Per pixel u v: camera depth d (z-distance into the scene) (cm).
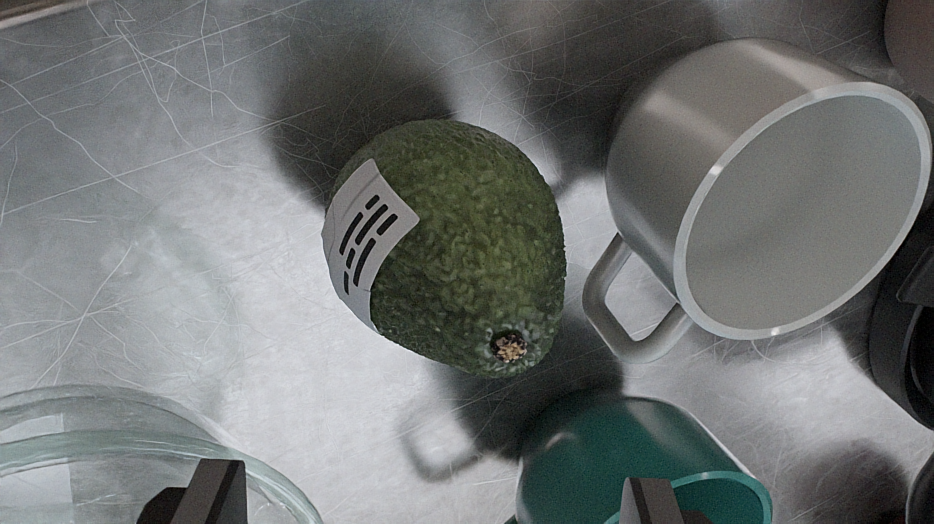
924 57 34.3
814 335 45.9
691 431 37.8
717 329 31.3
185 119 29.5
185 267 32.2
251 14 28.5
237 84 29.5
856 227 33.4
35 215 29.4
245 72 29.4
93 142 28.9
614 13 32.8
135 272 31.6
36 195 29.1
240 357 34.9
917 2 34.2
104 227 30.4
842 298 32.8
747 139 27.5
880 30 37.3
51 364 32.3
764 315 32.9
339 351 36.3
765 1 34.7
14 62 26.9
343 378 37.1
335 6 29.3
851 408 50.1
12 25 26.5
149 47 28.0
